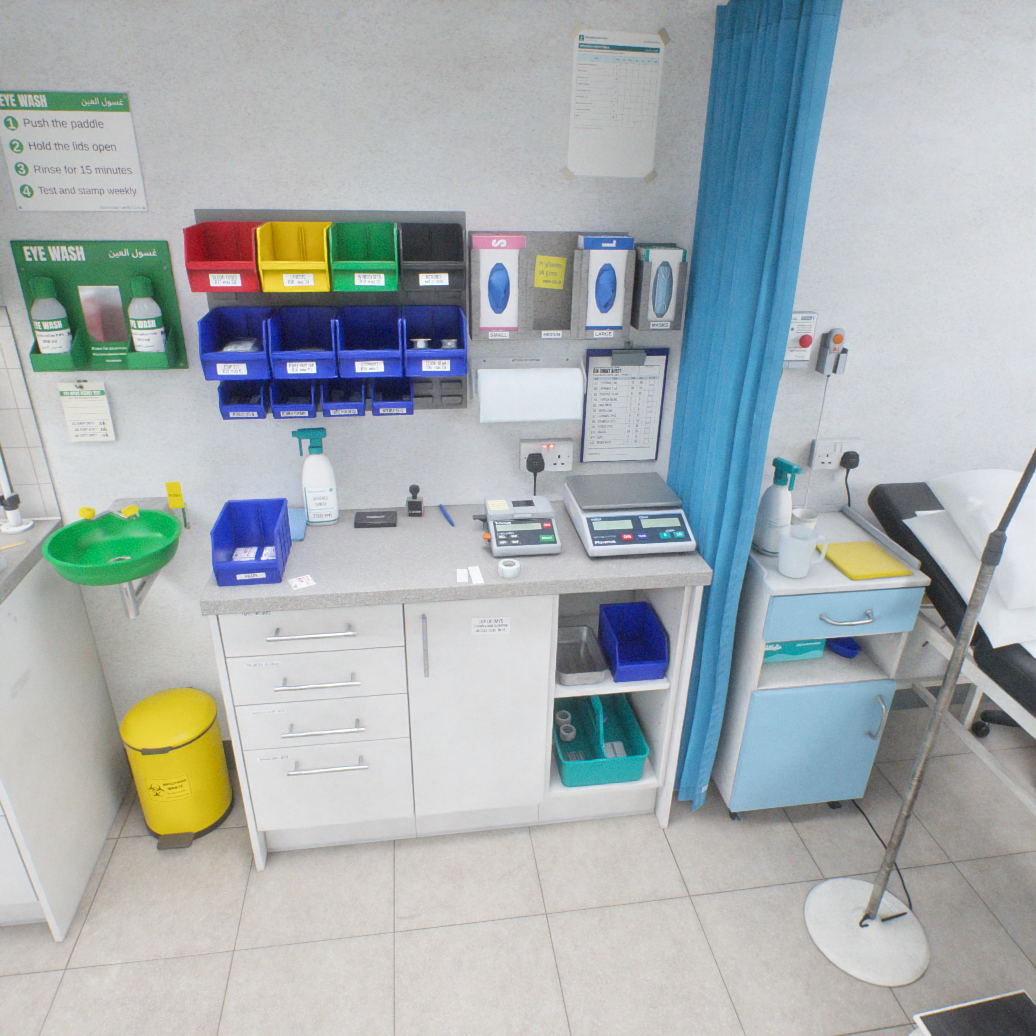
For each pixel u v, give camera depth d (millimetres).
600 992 1753
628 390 2016
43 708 1800
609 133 1744
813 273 1962
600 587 1750
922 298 2037
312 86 1618
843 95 1784
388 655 1792
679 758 2147
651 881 2033
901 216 1931
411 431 1987
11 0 1476
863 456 2226
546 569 1768
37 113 1560
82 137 1591
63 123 1575
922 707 2717
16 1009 1684
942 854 2127
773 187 1508
